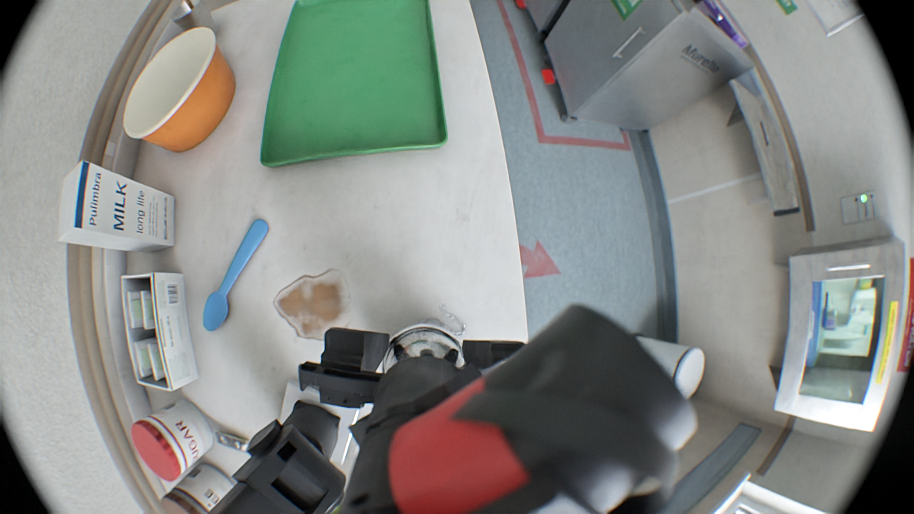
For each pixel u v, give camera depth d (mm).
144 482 123
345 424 256
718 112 821
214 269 261
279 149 282
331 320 277
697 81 738
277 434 155
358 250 290
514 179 1291
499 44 1372
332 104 296
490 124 325
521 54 1385
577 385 53
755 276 745
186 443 176
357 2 316
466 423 60
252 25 291
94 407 102
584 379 53
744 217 797
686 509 393
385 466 67
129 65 170
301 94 292
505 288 308
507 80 1348
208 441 218
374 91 305
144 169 247
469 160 316
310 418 224
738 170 792
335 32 306
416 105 311
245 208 274
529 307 1244
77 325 115
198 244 259
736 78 632
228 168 273
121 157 206
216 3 347
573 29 988
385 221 296
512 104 1334
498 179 319
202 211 263
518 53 1383
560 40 1117
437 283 298
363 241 291
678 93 866
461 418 60
